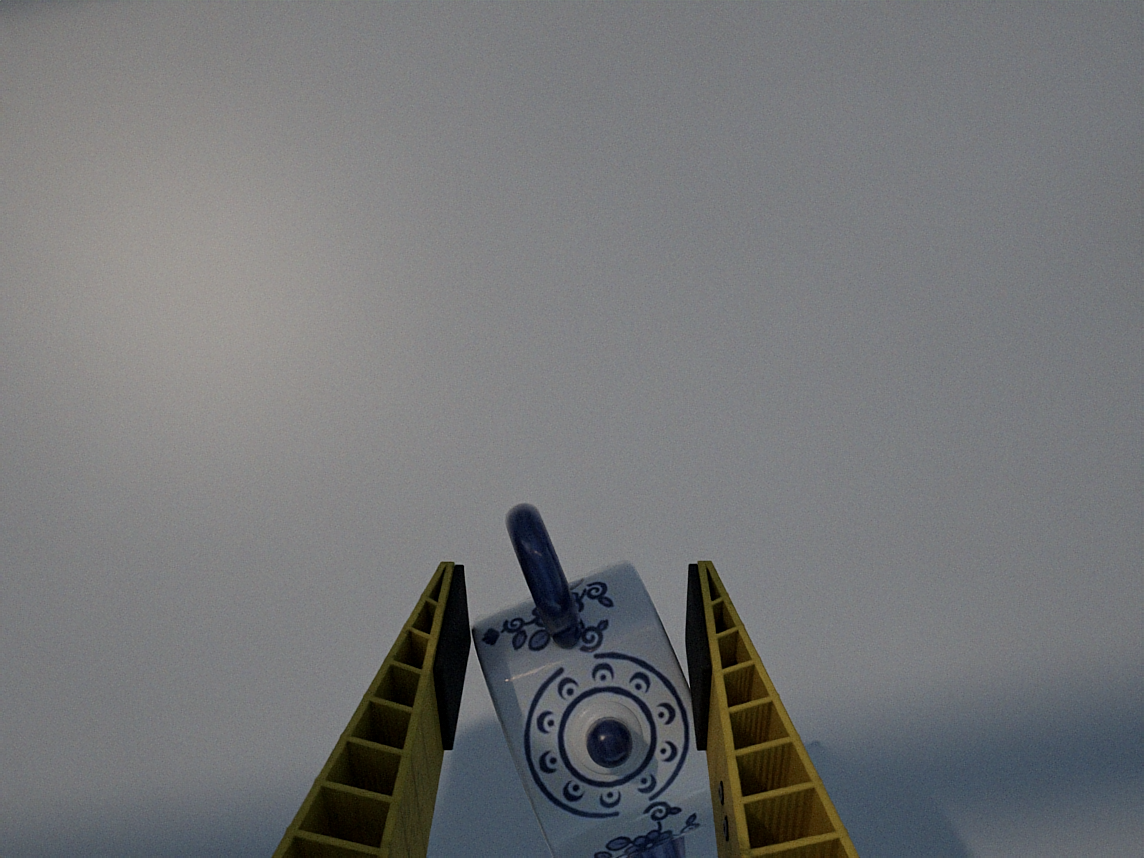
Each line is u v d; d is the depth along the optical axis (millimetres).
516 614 216
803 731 331
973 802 321
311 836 148
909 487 349
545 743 201
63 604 364
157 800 344
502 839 331
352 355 380
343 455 370
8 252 405
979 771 324
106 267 399
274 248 395
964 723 328
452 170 397
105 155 413
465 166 397
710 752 185
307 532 364
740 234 379
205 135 411
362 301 385
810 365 364
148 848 340
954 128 383
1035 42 390
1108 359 355
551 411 368
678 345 370
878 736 329
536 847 329
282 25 422
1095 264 364
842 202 379
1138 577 335
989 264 368
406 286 386
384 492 365
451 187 395
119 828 342
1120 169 373
